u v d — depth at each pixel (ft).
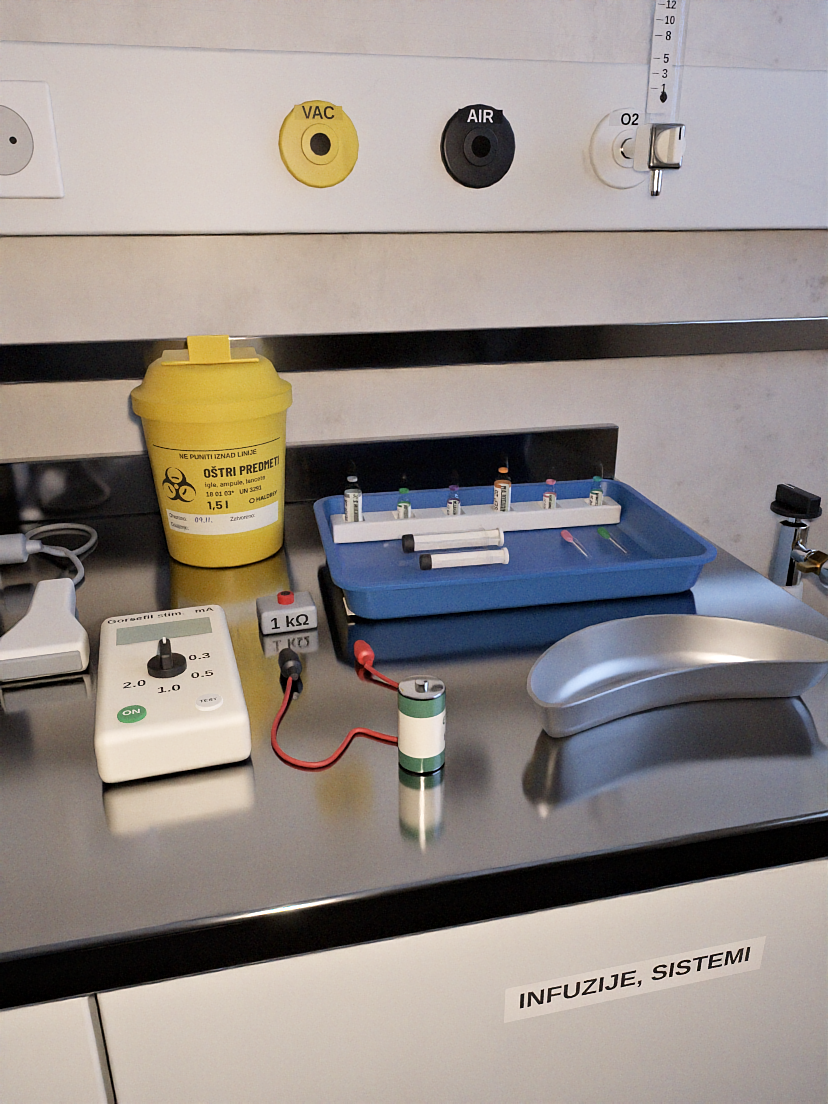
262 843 1.375
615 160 2.597
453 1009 1.456
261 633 2.042
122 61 2.252
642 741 1.634
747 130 2.693
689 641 1.881
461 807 1.456
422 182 2.528
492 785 1.511
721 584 2.302
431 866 1.327
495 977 1.452
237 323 2.739
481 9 2.579
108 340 2.570
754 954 1.583
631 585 2.185
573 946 1.468
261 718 1.707
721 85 2.626
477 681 1.838
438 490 2.677
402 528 2.559
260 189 2.436
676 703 1.745
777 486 3.138
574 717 1.596
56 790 1.498
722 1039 1.652
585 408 3.118
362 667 1.893
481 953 1.424
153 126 2.321
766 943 1.581
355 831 1.401
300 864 1.331
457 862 1.335
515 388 3.030
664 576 2.190
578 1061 1.578
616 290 2.987
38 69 2.216
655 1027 1.594
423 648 1.973
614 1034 1.574
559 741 1.634
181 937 1.223
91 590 2.267
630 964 1.515
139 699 1.574
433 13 2.553
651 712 1.726
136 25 2.396
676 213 2.736
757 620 2.105
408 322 2.862
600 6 2.651
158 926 1.219
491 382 3.002
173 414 2.194
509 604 2.141
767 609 2.161
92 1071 1.324
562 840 1.381
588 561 2.423
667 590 2.217
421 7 2.540
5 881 1.298
